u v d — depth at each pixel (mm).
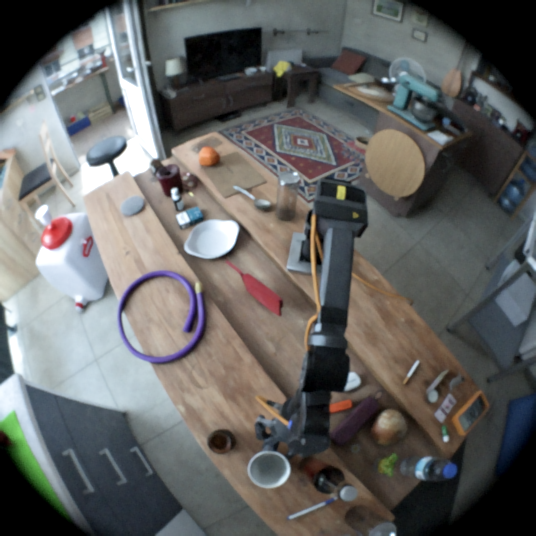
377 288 791
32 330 1506
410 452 573
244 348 701
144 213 938
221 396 635
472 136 2157
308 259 820
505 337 1312
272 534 979
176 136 2683
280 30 2365
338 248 386
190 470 1170
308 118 2917
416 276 1816
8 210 1322
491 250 1991
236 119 2869
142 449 1206
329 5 2353
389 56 2626
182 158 1111
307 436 311
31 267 1657
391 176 1833
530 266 863
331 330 357
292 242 856
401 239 1987
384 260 1878
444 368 663
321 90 3111
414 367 663
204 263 872
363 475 551
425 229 2059
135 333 709
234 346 703
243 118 2883
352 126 2893
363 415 614
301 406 367
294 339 752
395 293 790
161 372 658
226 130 2713
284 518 470
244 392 642
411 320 744
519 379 1352
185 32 1951
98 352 1480
